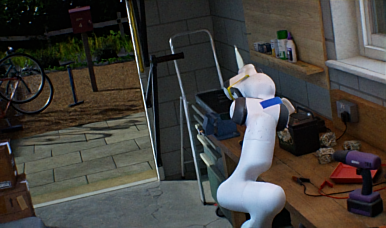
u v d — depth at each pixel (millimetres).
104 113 8622
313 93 3673
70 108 9288
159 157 5582
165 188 5458
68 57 14032
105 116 8439
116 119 8172
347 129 3203
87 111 8914
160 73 5532
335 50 3266
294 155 3025
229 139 3442
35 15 15985
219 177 4041
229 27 5075
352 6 3241
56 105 9676
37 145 7531
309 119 3013
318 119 3373
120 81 10798
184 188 5386
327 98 3492
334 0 3210
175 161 5725
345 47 3277
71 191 5757
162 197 5264
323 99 3549
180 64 5558
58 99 10103
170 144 5681
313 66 3480
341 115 3067
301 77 3744
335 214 2321
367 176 2236
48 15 16187
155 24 5437
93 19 16040
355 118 3044
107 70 12123
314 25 3397
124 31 16176
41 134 8035
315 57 3478
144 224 4780
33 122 8788
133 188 5580
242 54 4884
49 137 7818
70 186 5902
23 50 18062
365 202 2255
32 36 16129
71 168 6438
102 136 7463
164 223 4741
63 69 12963
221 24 5287
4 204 3328
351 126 3149
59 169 6470
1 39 16416
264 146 2213
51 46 16239
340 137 3096
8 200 3331
